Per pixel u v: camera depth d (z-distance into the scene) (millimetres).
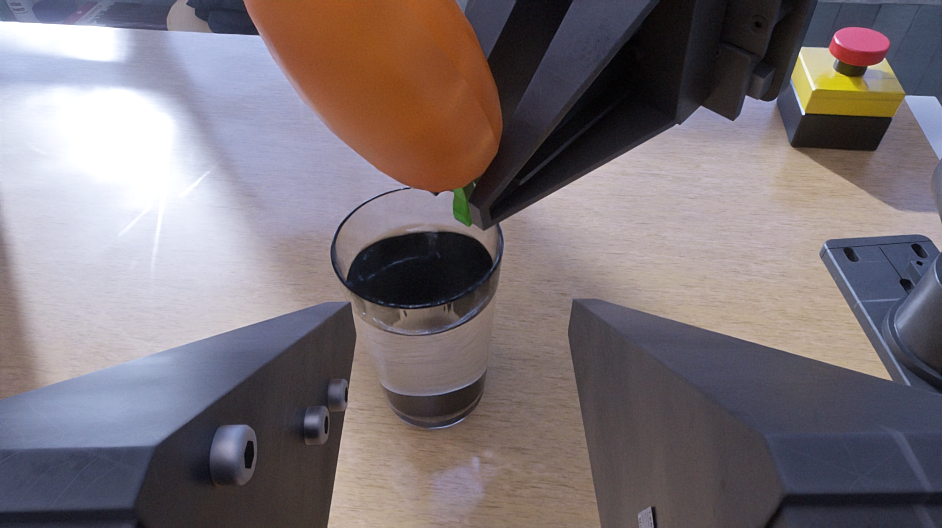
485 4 194
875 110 515
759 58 205
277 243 479
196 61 657
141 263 467
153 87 625
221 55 664
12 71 647
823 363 77
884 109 513
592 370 120
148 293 448
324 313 122
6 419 58
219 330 425
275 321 112
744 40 199
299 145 560
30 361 411
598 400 115
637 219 491
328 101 136
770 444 52
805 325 421
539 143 187
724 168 530
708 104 224
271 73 640
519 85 213
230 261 468
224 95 614
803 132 536
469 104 151
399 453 365
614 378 103
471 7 197
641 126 213
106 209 507
